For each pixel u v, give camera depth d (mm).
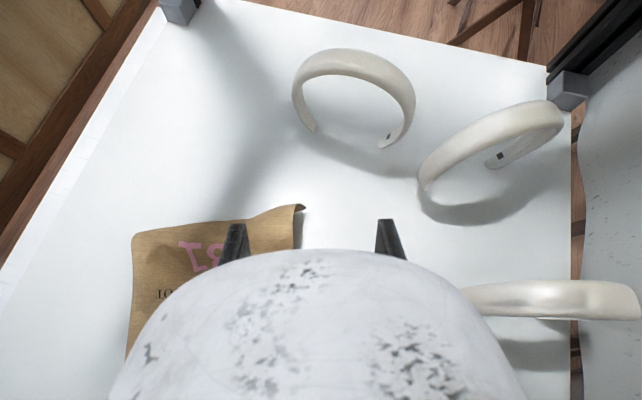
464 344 51
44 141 1186
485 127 310
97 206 429
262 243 366
